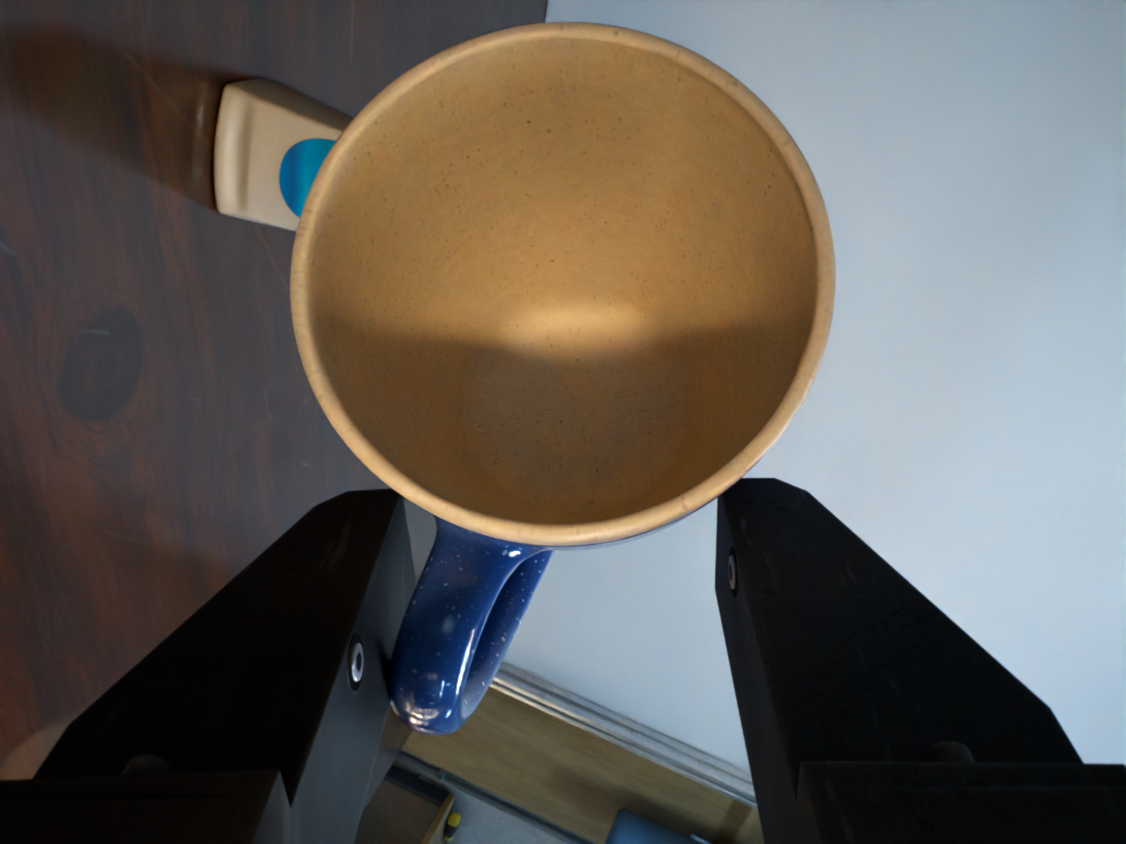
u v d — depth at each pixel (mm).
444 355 230
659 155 183
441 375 230
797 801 103
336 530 158
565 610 1244
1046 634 957
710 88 153
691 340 235
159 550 536
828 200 783
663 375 250
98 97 375
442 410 229
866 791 96
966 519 914
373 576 147
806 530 150
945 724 113
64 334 405
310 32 490
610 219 214
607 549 1141
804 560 143
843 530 150
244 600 142
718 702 1231
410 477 145
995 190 727
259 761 113
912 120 721
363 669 139
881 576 139
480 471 237
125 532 499
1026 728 112
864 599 134
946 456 882
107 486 471
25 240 367
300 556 152
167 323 467
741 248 185
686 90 158
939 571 964
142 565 526
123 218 412
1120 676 952
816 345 141
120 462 473
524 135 182
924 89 705
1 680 450
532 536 138
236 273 507
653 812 1904
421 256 198
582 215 214
